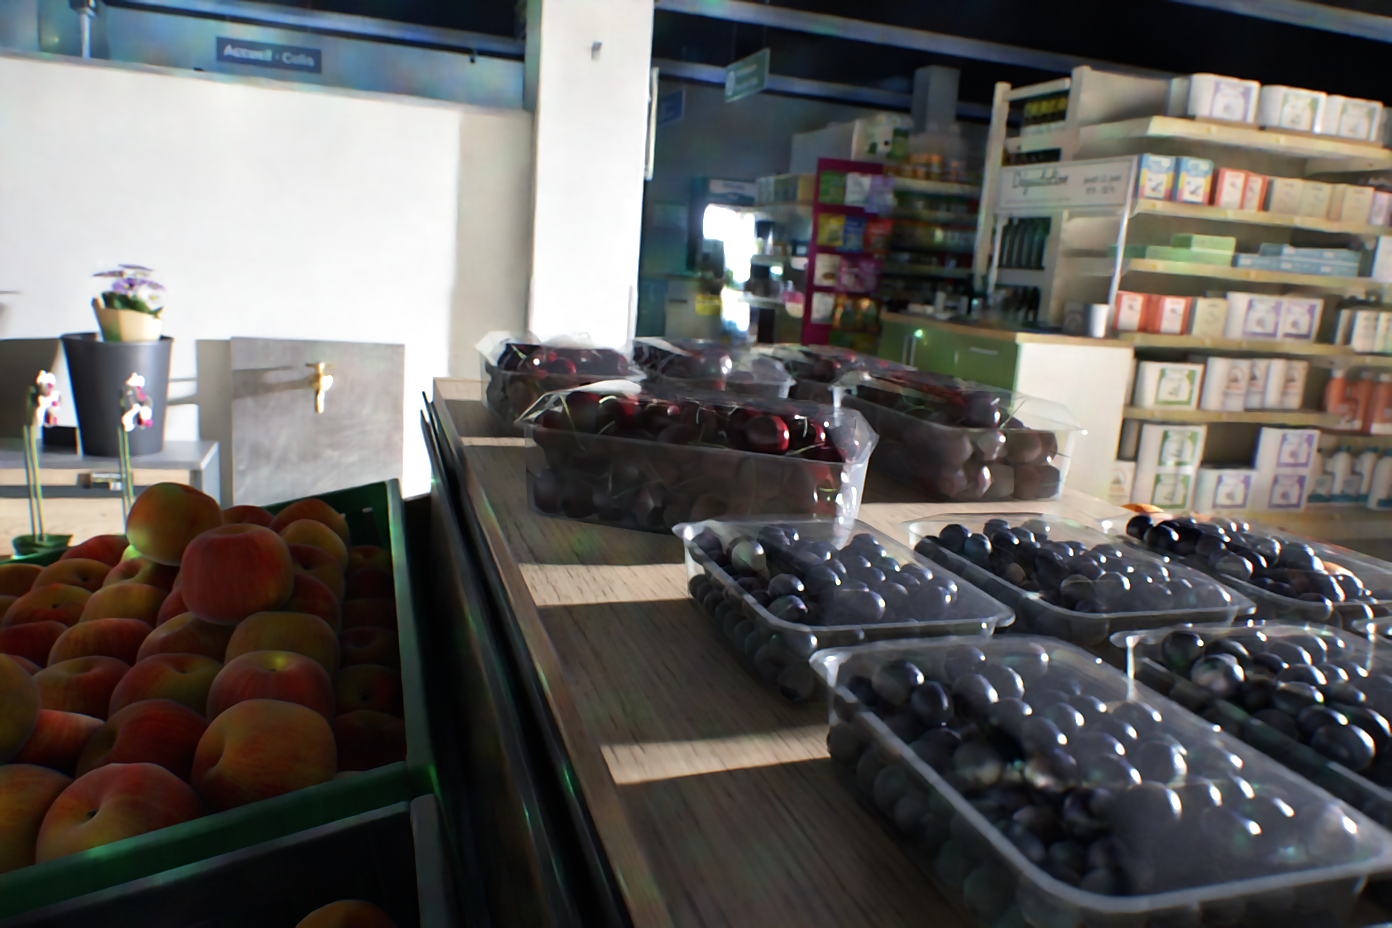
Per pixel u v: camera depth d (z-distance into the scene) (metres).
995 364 4.031
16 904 0.433
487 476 0.639
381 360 2.762
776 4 7.404
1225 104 4.173
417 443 2.870
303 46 8.247
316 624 0.662
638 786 0.282
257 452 2.715
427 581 1.071
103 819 0.460
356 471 2.806
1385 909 0.251
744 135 11.493
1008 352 3.950
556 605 0.419
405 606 0.677
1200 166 4.183
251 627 0.648
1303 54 7.670
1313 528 4.793
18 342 2.515
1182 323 4.329
